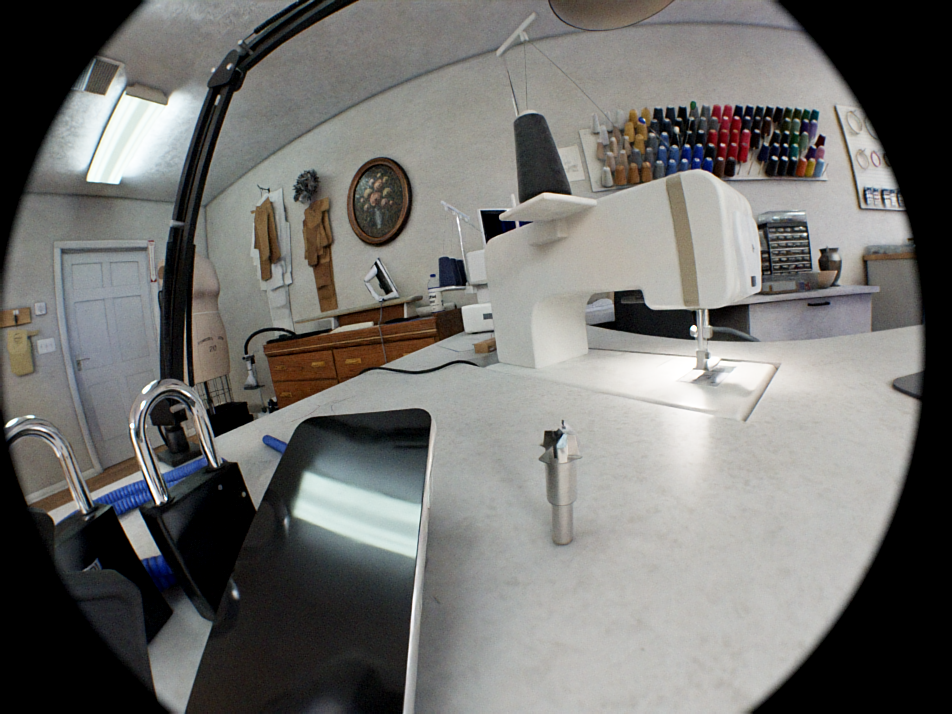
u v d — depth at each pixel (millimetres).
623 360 437
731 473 138
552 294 415
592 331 759
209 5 727
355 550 88
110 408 1864
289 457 126
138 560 77
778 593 61
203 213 2852
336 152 2147
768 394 211
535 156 293
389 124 1965
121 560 69
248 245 2650
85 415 1597
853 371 183
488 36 1474
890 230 870
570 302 481
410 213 2034
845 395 155
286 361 1992
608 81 1447
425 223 2012
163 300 244
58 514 126
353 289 2288
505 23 1359
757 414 188
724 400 229
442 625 94
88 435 1569
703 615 69
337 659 58
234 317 2894
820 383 192
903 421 90
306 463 122
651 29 1246
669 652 61
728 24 1027
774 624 51
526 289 460
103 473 1613
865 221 963
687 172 217
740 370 287
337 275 2319
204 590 81
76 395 1515
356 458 122
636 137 1385
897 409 103
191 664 60
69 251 1476
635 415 250
